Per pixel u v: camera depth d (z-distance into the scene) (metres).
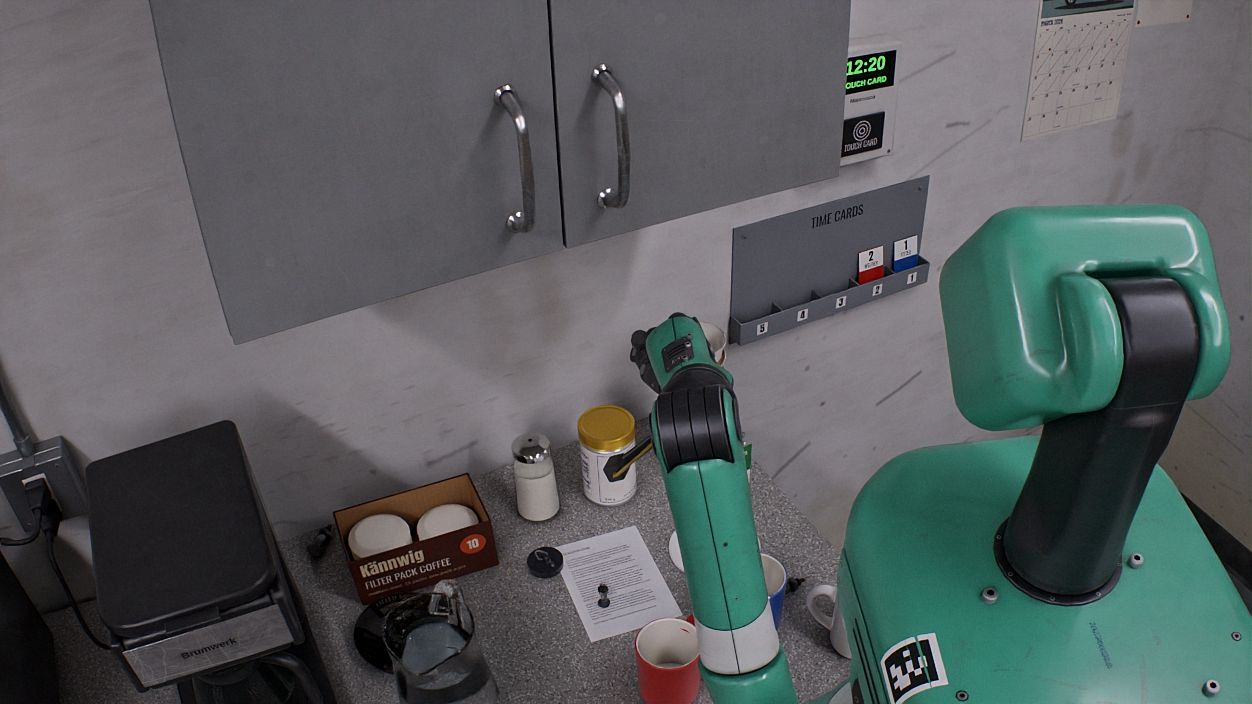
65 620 1.237
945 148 1.657
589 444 1.385
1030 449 0.525
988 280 0.398
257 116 0.755
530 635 1.255
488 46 0.822
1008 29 1.582
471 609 1.291
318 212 0.827
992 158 1.730
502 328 1.420
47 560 1.233
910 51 1.506
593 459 1.400
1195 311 0.363
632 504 1.452
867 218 1.649
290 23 0.728
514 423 1.523
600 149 0.930
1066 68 1.700
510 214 0.921
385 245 0.875
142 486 1.012
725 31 0.924
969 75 1.594
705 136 0.979
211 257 0.798
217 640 0.911
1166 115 1.943
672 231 1.473
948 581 0.451
